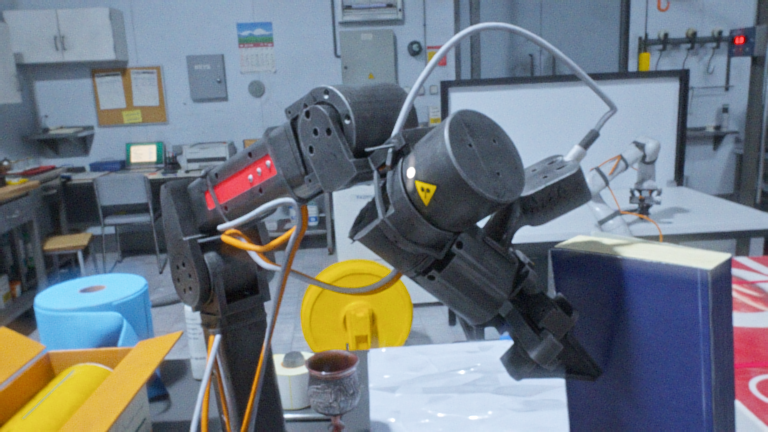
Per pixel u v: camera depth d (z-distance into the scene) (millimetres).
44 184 4268
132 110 5228
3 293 3514
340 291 498
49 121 5203
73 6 5030
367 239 390
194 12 5123
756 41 3509
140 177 4629
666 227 2580
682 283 378
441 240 374
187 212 569
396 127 393
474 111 362
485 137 357
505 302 406
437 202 348
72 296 1080
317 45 5269
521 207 401
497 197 338
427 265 393
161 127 5295
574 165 399
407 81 5402
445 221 357
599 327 434
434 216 356
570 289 444
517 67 5520
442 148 336
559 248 443
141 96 5211
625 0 5463
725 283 377
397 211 366
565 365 429
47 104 5172
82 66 5134
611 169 2413
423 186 349
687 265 373
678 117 3347
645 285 398
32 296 3696
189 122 5308
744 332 877
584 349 419
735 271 1136
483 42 5446
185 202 570
